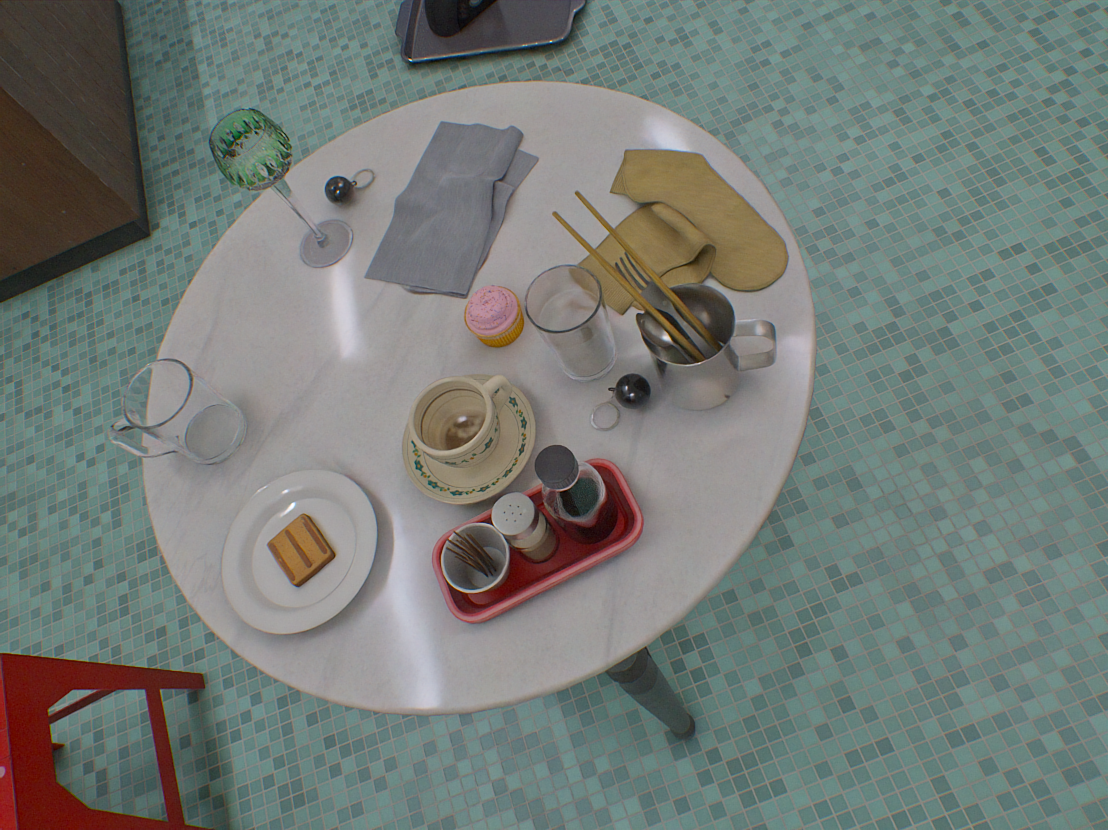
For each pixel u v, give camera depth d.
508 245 1.016
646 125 1.041
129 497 1.929
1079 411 1.523
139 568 1.846
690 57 2.076
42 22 2.092
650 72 2.086
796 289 0.903
